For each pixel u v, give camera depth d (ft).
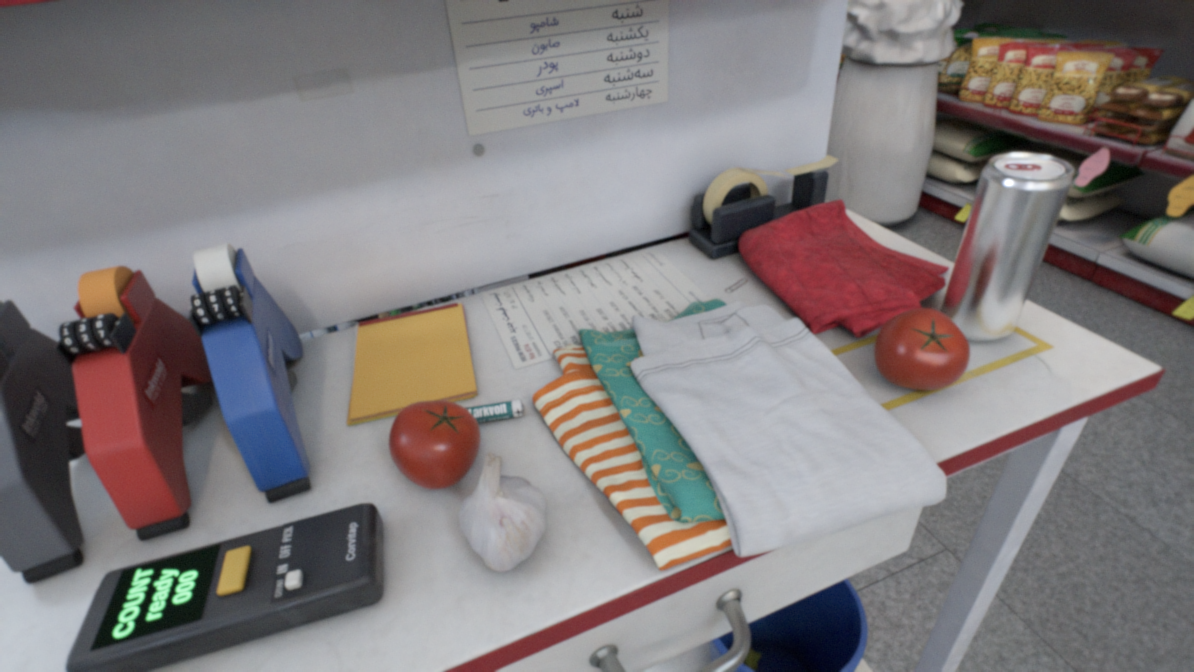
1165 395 5.522
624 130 2.085
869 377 1.646
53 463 1.373
